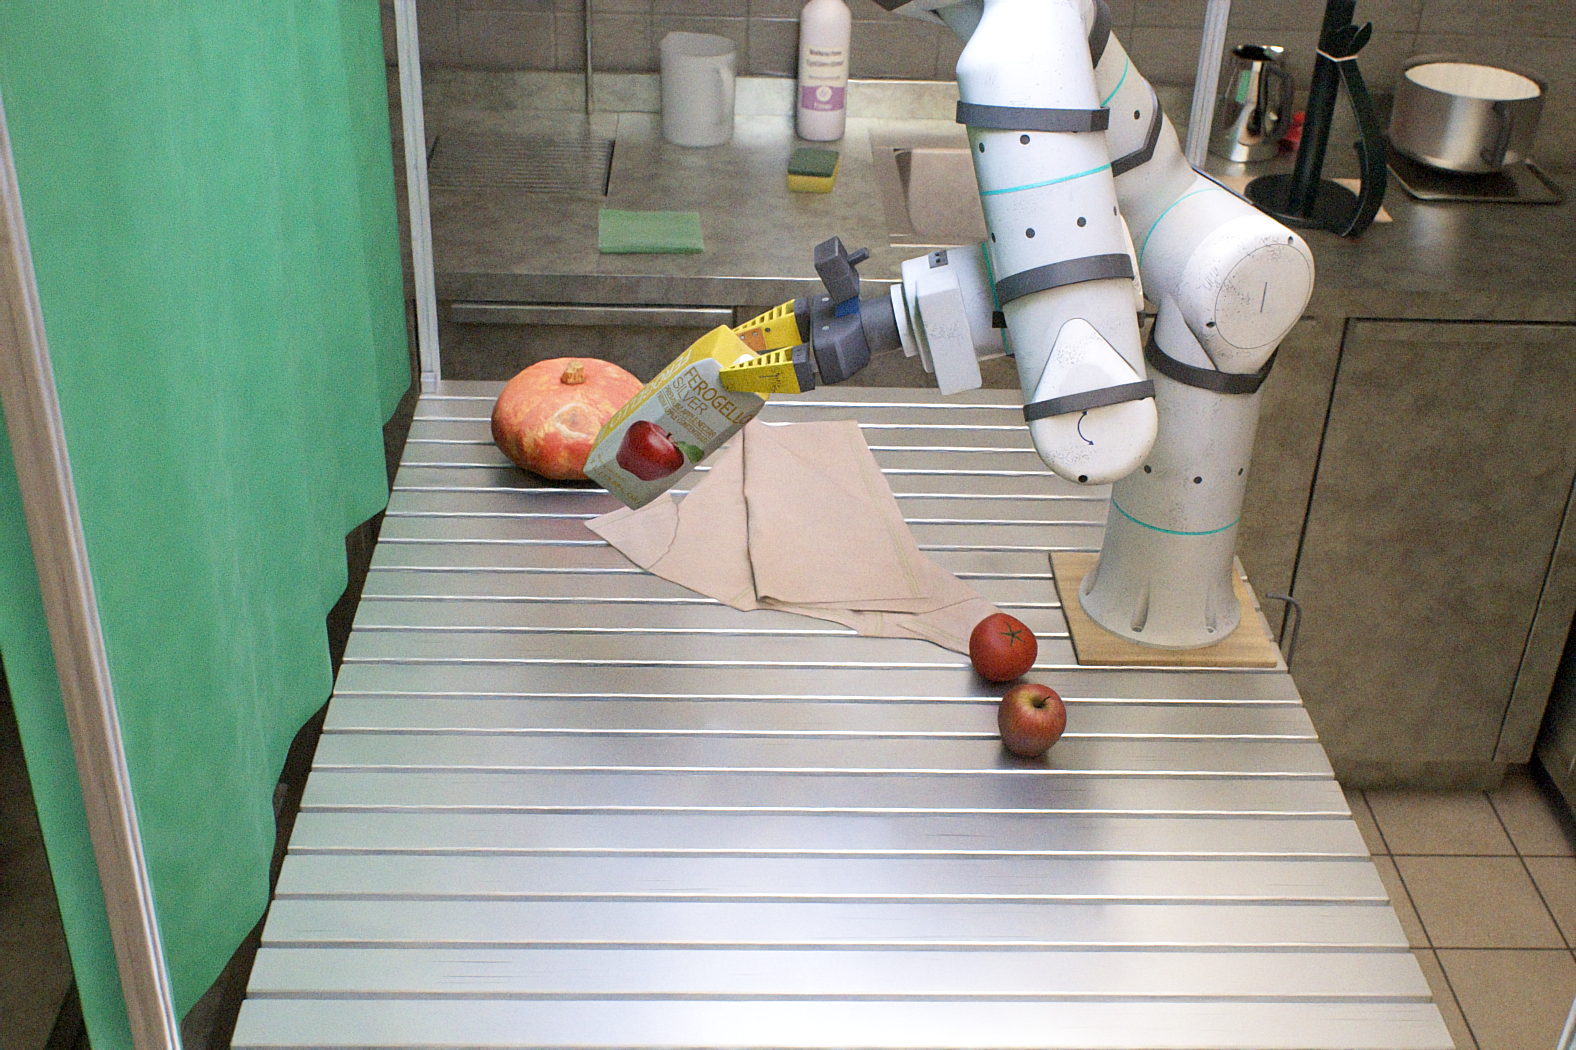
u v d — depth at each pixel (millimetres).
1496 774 2991
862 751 1668
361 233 1859
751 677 1758
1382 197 2562
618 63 2937
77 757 1010
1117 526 1798
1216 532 1762
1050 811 1608
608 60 2934
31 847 1454
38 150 1029
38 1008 1313
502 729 1680
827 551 1941
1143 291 1703
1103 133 1444
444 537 1952
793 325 1652
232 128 1398
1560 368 2546
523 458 2022
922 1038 1380
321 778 1612
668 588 1883
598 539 1959
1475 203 2737
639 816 1583
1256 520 2661
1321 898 1525
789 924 1478
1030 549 1974
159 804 1286
